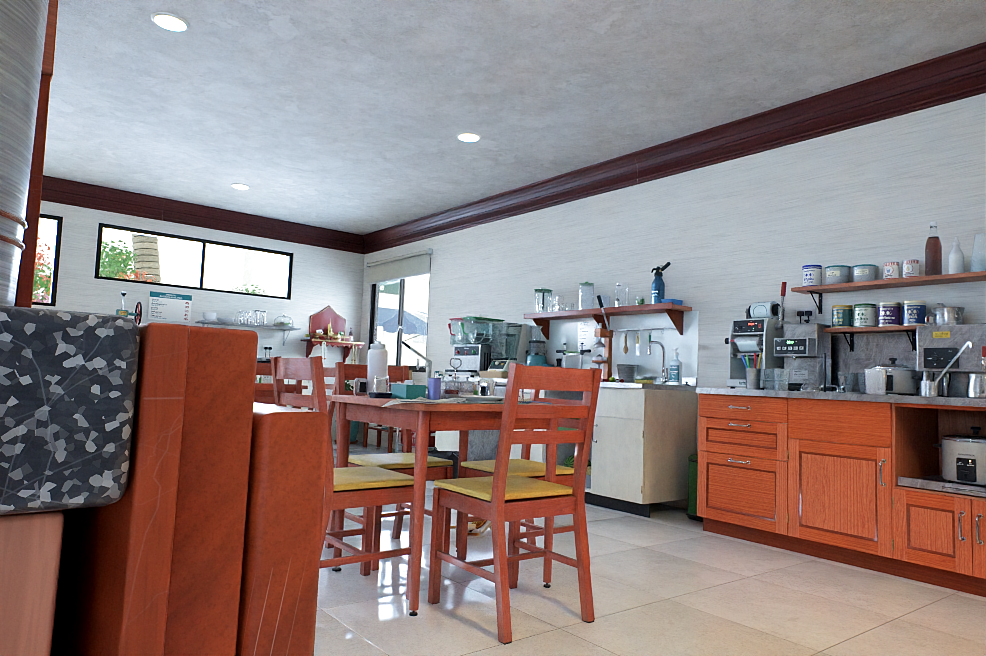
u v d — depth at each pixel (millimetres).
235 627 164
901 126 3811
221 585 162
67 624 183
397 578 2811
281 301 8078
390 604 2490
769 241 4368
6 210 143
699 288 4751
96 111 4865
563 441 2378
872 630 2449
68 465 127
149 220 7212
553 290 5924
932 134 3687
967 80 3570
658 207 5090
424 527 3782
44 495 125
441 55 3787
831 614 2601
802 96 4143
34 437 124
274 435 171
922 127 3728
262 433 170
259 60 3949
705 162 4775
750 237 4475
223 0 3334
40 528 145
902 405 3194
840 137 4068
